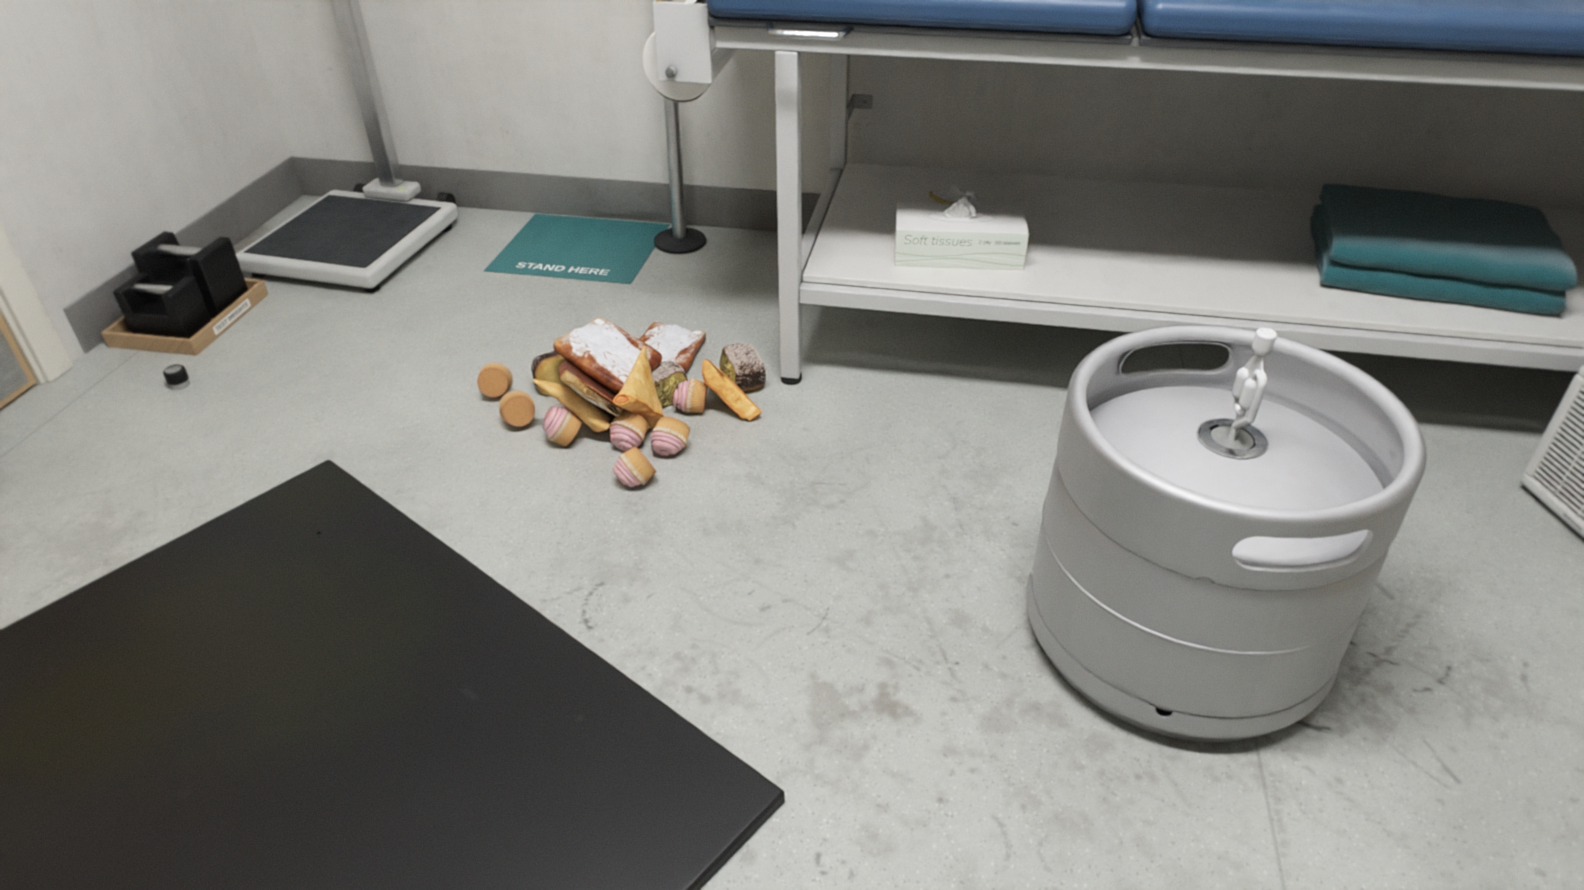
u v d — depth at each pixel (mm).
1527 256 1666
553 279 2264
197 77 2250
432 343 2058
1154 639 1198
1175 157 2169
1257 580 1104
